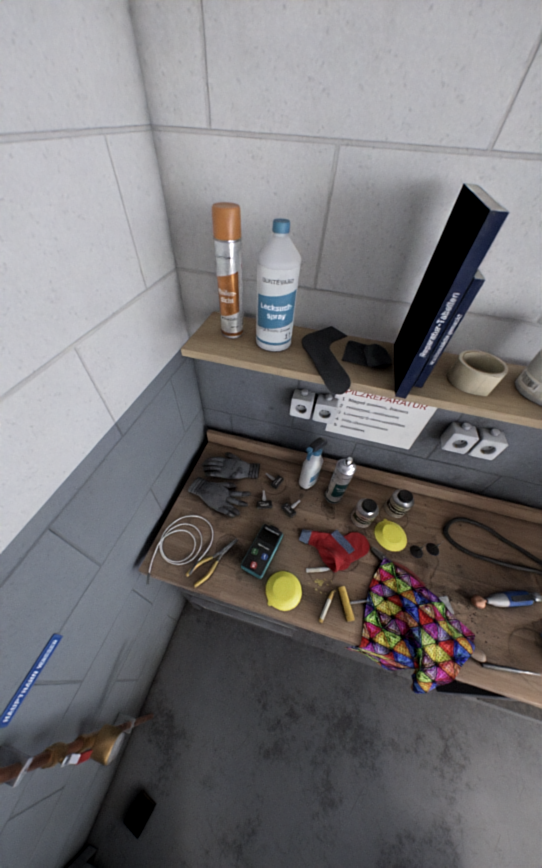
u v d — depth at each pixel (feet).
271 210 1.992
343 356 2.156
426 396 1.906
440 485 3.461
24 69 1.152
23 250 1.303
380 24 1.347
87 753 2.301
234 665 4.648
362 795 3.820
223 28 1.479
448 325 1.627
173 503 3.607
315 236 2.033
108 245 1.742
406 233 1.884
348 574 2.951
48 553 1.860
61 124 1.331
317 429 3.472
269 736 4.143
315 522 3.304
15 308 1.328
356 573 2.960
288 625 3.288
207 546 3.081
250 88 1.605
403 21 1.326
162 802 3.720
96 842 3.503
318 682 4.551
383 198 1.789
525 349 2.199
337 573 2.953
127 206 1.810
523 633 2.672
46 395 1.582
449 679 2.442
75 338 1.674
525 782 3.949
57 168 1.359
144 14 1.515
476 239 1.211
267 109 1.646
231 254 1.834
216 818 3.653
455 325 1.618
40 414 1.574
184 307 2.740
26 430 1.519
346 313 2.368
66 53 1.282
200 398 3.639
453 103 1.455
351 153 1.684
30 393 1.492
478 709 4.415
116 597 2.813
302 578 2.909
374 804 3.775
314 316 2.459
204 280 2.491
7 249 1.242
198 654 4.723
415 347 1.696
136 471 2.625
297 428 3.557
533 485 3.188
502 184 1.611
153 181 1.974
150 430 2.689
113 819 3.618
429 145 1.579
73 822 3.059
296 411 3.125
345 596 2.753
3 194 1.182
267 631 4.964
